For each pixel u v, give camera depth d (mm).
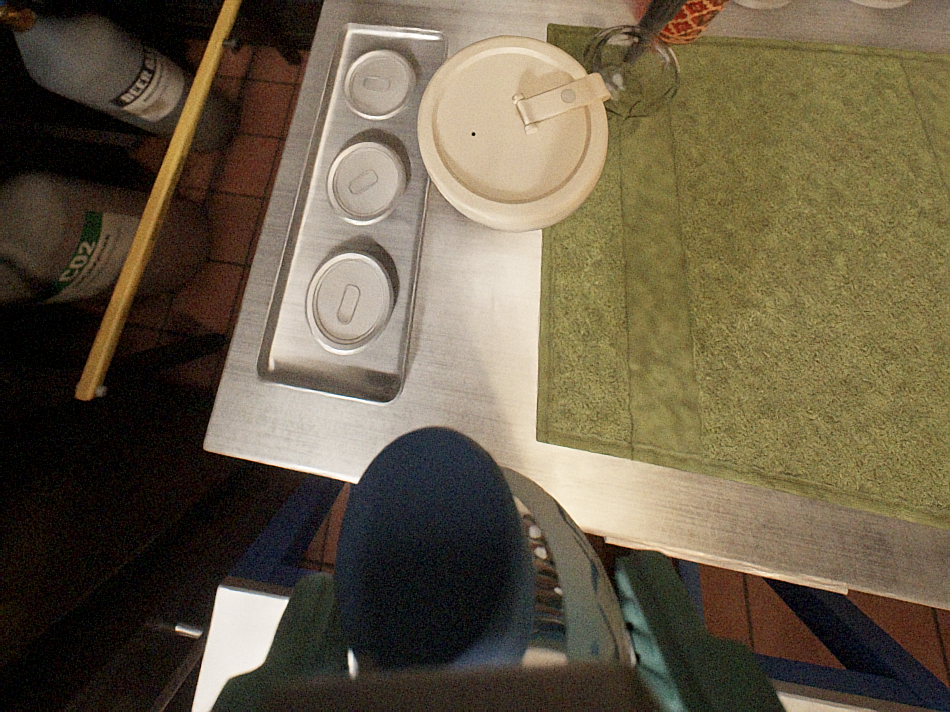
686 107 371
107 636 401
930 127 351
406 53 407
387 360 307
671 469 278
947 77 367
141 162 1295
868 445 274
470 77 243
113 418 773
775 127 359
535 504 112
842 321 301
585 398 293
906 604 833
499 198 214
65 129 864
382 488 91
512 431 291
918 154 343
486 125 230
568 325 310
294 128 390
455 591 77
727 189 341
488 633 73
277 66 1400
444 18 427
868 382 287
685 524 267
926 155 343
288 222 356
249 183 1249
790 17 404
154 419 793
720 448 278
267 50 1427
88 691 361
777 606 843
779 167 346
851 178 339
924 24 393
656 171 350
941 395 282
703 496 272
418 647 73
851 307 304
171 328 1107
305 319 321
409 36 414
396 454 95
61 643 390
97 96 877
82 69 820
